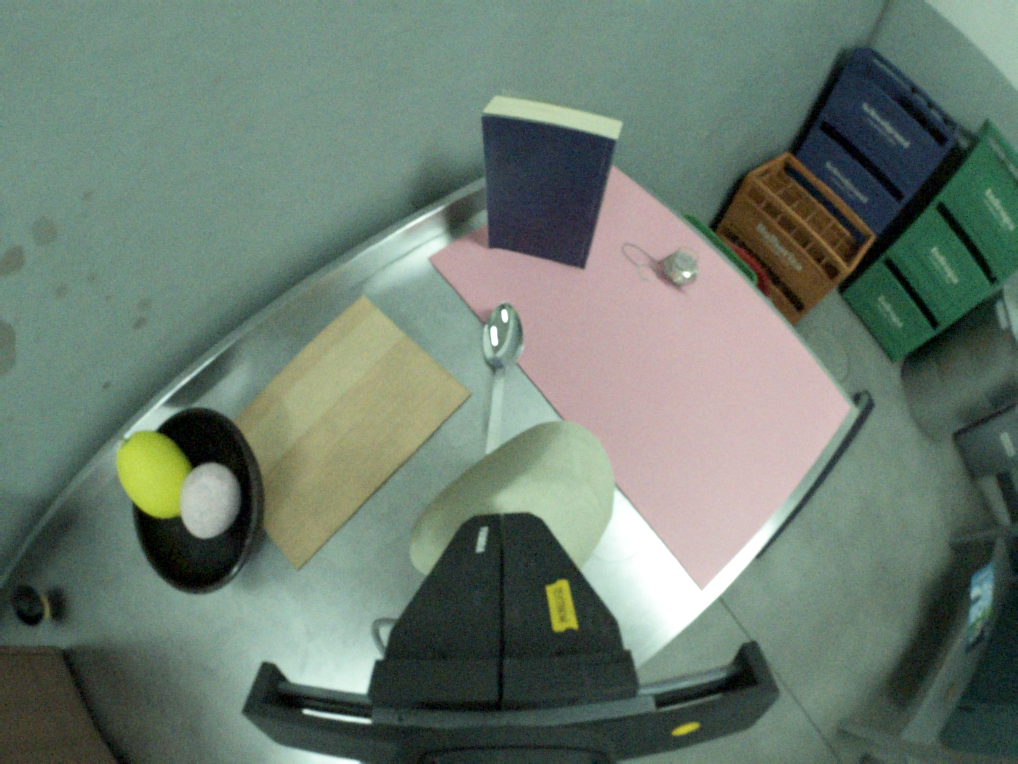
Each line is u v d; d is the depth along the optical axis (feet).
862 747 2.221
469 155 1.436
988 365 2.313
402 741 0.253
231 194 0.948
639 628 1.061
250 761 0.858
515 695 0.283
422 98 1.099
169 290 1.019
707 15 1.319
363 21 0.764
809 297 3.363
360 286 1.470
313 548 1.134
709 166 2.794
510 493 0.596
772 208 3.392
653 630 1.056
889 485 3.339
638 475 1.213
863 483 3.370
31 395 0.773
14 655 0.546
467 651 0.348
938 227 2.441
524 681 0.295
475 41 1.007
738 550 1.119
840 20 1.744
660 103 1.789
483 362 1.357
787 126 3.054
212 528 0.990
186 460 1.080
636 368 1.335
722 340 1.372
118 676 0.904
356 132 1.066
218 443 1.181
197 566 1.047
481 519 0.532
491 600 0.406
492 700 0.279
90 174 0.572
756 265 3.548
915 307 3.199
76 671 0.863
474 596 0.413
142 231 0.811
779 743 2.466
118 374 1.058
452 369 1.349
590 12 1.089
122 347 1.007
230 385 1.338
